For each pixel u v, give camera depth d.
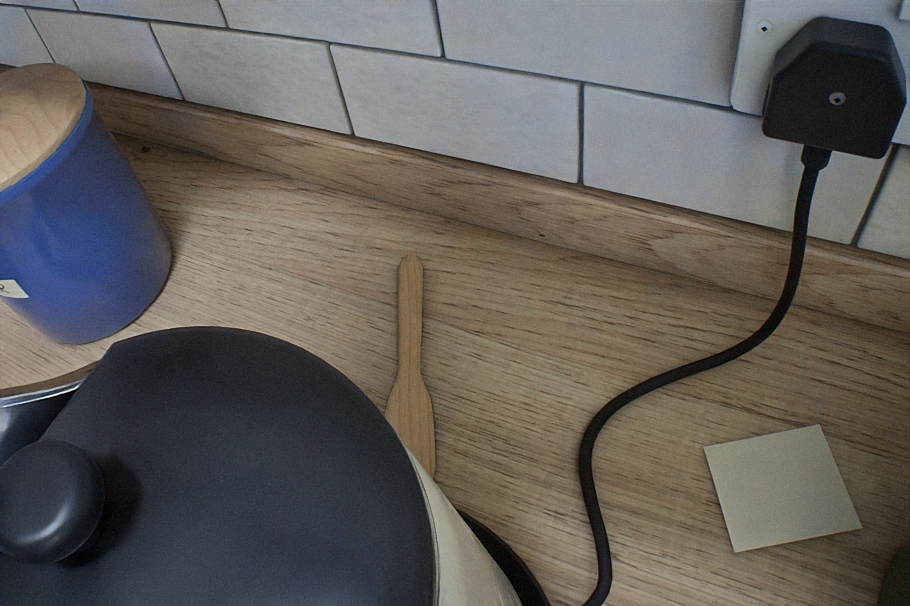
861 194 0.308
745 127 0.316
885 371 0.334
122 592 0.121
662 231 0.382
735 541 0.294
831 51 0.224
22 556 0.113
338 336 0.422
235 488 0.134
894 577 0.256
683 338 0.375
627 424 0.349
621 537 0.310
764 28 0.251
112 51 0.529
